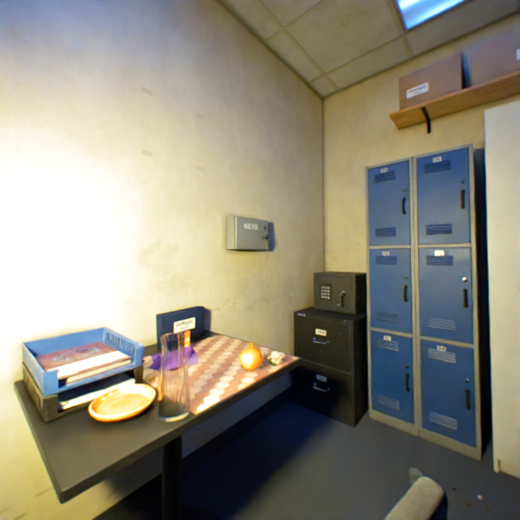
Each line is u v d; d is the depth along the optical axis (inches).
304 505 47.16
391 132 85.89
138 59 47.97
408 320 66.20
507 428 52.60
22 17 35.97
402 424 67.09
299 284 87.18
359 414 70.93
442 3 64.32
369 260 72.98
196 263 56.59
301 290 88.03
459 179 59.83
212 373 36.19
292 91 86.38
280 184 80.28
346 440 63.64
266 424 69.84
